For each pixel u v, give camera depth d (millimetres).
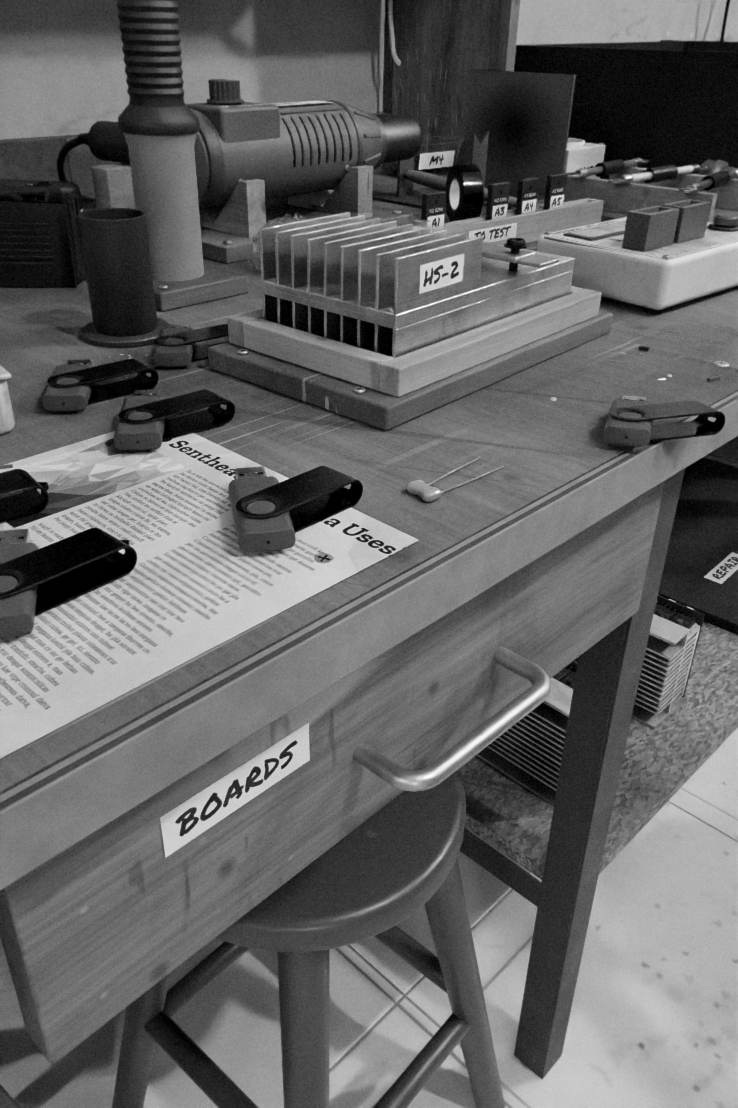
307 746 382
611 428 412
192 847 352
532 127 987
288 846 401
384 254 430
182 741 262
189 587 310
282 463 399
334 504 362
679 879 1181
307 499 342
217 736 272
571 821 783
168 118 567
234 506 342
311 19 1103
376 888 613
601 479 396
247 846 378
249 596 306
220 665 274
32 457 398
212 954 889
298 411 453
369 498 372
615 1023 1012
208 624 291
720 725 1013
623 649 675
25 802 228
